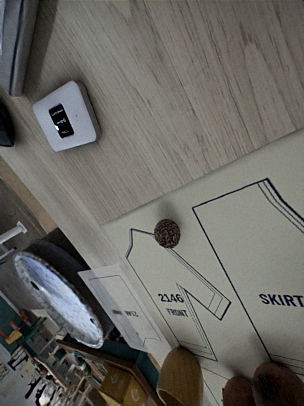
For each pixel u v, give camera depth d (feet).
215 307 0.941
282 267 0.657
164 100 0.583
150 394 4.054
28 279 3.465
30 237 10.539
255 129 0.504
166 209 0.793
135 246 1.043
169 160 0.672
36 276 3.141
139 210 0.882
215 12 0.442
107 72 0.636
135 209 0.893
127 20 0.537
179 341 1.306
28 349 17.703
